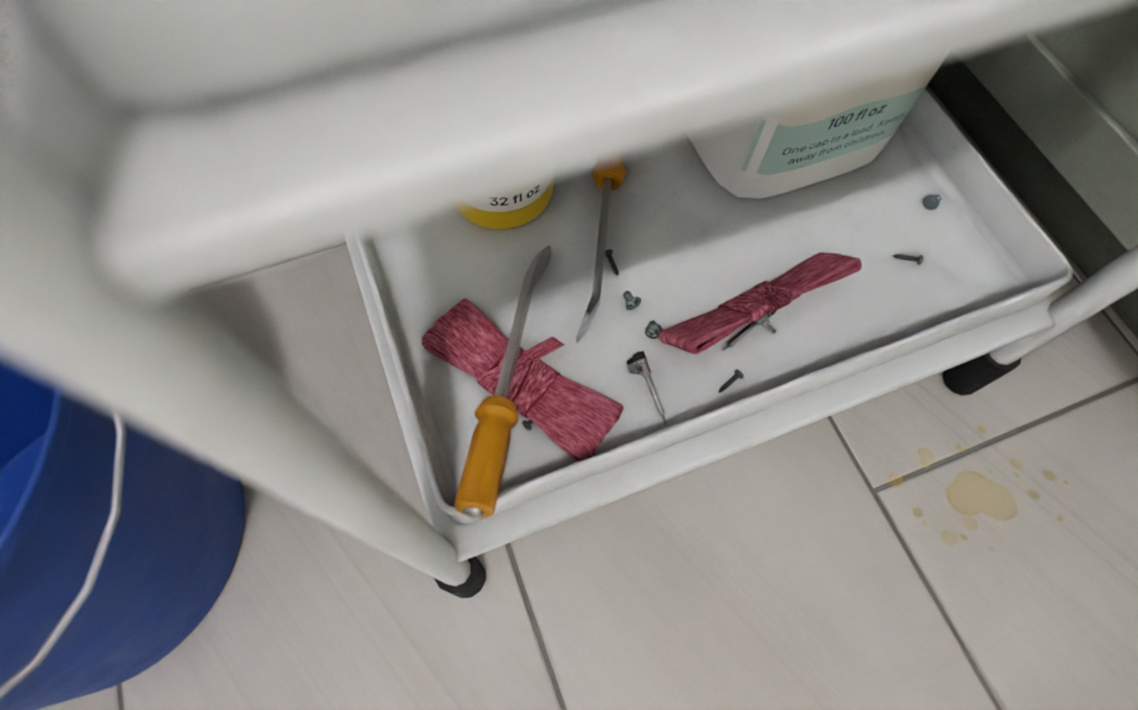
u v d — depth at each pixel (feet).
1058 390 1.876
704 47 0.316
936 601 1.641
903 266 1.524
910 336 1.318
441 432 1.343
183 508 1.333
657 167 1.635
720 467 1.771
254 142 0.288
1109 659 1.585
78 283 0.255
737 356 1.423
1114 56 1.560
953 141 1.562
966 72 2.194
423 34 0.287
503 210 1.469
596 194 1.598
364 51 0.285
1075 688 1.558
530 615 1.615
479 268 1.506
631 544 1.685
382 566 1.652
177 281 0.286
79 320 0.264
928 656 1.584
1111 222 1.673
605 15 0.324
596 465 1.227
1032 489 1.755
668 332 1.389
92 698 1.522
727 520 1.713
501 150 0.293
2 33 1.360
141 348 0.299
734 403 1.254
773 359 1.421
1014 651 1.590
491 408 1.202
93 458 1.022
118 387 0.309
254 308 1.952
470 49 0.313
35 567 0.934
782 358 1.422
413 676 1.550
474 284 1.489
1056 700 1.547
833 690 1.551
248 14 0.251
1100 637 1.605
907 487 1.753
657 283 1.496
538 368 1.366
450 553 1.172
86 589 1.011
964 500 1.741
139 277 0.276
